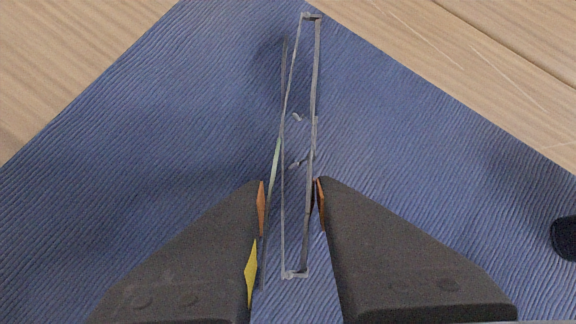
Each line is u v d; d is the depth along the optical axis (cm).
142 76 19.1
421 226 18.2
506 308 7.4
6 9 19.8
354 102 20.0
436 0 23.4
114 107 18.4
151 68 19.3
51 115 18.3
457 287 7.8
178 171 17.8
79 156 17.5
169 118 18.6
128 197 17.2
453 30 22.5
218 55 20.0
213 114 18.9
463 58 22.0
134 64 19.3
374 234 10.3
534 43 22.9
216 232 11.1
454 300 7.5
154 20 20.6
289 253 17.2
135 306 7.9
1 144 17.7
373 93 20.3
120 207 17.0
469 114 20.5
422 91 20.6
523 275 18.0
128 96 18.7
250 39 20.5
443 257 8.9
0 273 15.7
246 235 10.9
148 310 7.8
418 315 7.5
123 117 18.3
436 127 20.0
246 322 9.1
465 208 18.8
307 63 20.4
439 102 20.5
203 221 11.9
